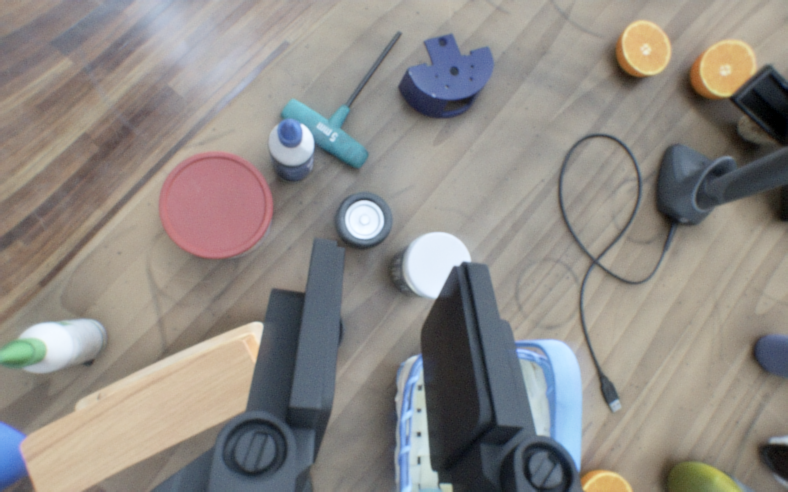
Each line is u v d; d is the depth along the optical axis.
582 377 0.539
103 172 1.266
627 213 0.571
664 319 0.567
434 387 0.103
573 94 0.574
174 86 1.324
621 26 0.599
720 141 0.610
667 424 0.554
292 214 0.496
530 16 0.574
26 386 0.434
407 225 0.519
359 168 0.515
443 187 0.531
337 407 0.486
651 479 0.543
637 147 0.584
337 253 0.095
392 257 0.512
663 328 0.566
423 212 0.523
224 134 0.492
